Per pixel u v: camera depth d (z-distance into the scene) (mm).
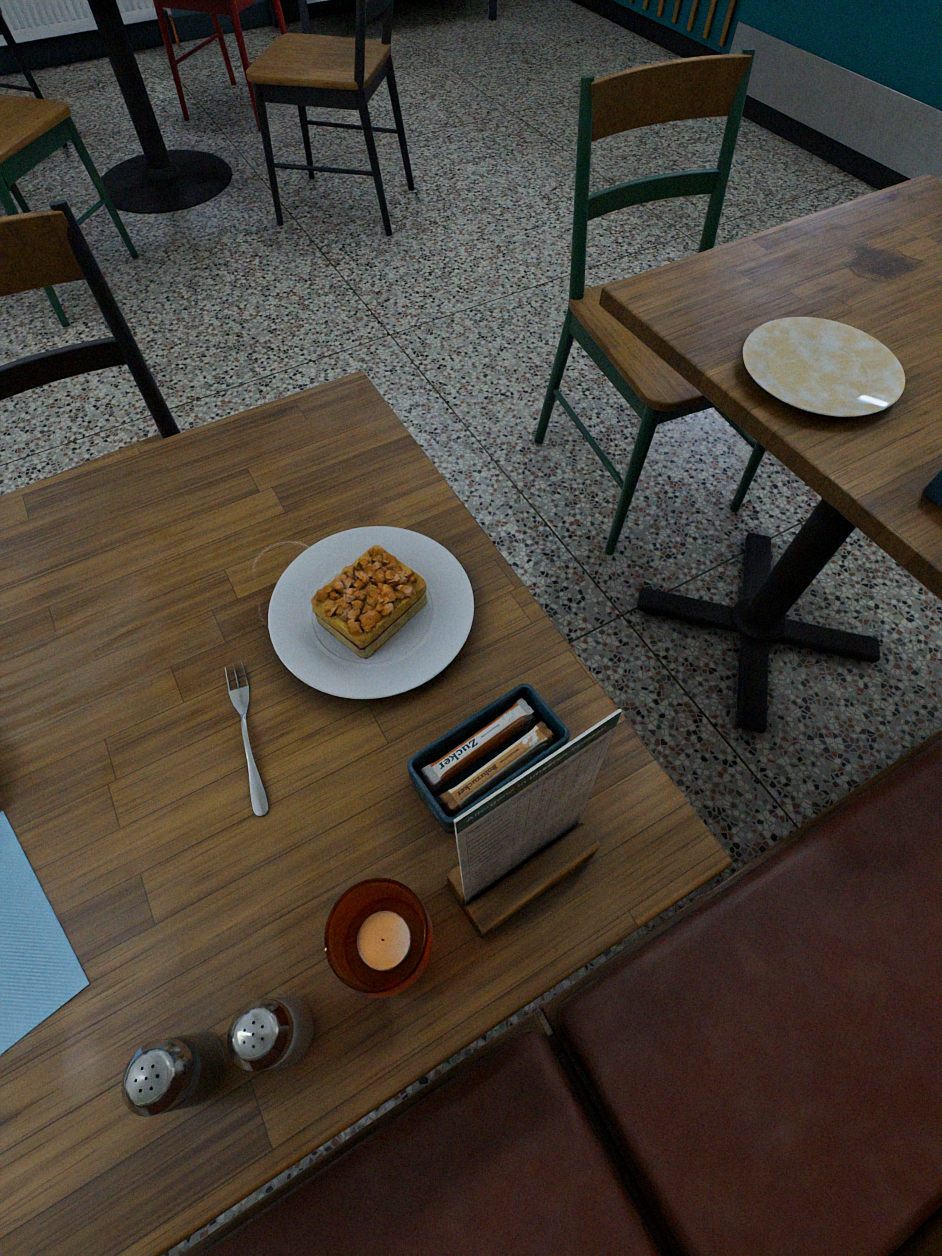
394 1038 440
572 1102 646
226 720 564
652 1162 620
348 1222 595
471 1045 1060
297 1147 409
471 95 3087
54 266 936
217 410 1889
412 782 521
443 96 3081
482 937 467
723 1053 665
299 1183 648
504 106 3021
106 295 974
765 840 1236
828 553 1183
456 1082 658
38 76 3206
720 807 1270
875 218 1022
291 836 511
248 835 512
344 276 2262
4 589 638
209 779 536
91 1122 415
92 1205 394
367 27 3575
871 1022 679
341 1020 445
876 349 818
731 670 1432
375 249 2356
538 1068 658
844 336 836
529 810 372
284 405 784
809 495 1711
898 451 743
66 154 2757
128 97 2361
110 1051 436
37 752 548
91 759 545
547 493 1715
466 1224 594
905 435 757
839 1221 596
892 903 741
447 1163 618
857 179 2643
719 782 1296
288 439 753
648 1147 625
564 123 2923
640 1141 628
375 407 783
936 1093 647
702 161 2727
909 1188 608
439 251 2349
